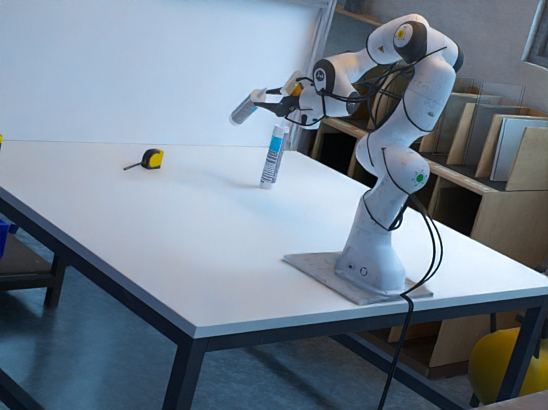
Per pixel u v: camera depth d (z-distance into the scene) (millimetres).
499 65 4983
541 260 4790
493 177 4517
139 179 3569
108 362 4013
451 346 4562
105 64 3760
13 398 3163
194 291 2783
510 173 4390
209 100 4119
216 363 4227
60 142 3748
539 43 4897
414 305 3122
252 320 2701
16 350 3926
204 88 4082
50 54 3606
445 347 4534
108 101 3824
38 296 4406
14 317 4173
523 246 4647
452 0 5153
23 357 3889
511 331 4015
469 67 5095
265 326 2739
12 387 3206
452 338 4544
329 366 4458
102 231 3029
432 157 4656
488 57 5023
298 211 3669
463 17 5112
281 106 3514
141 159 3795
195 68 4020
